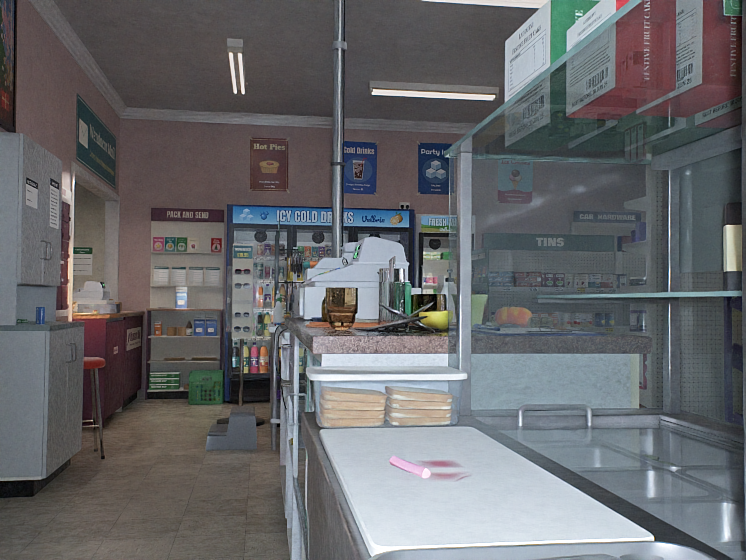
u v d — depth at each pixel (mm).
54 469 4184
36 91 5203
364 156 8577
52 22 5486
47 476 4050
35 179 4270
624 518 684
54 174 4655
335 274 2621
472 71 6750
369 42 6021
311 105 7953
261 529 3443
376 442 1038
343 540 692
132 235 8174
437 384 1487
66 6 5375
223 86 7289
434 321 1700
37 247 4320
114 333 6566
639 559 591
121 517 3629
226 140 8352
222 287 8286
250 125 8396
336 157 3232
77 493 4077
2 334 4003
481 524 659
